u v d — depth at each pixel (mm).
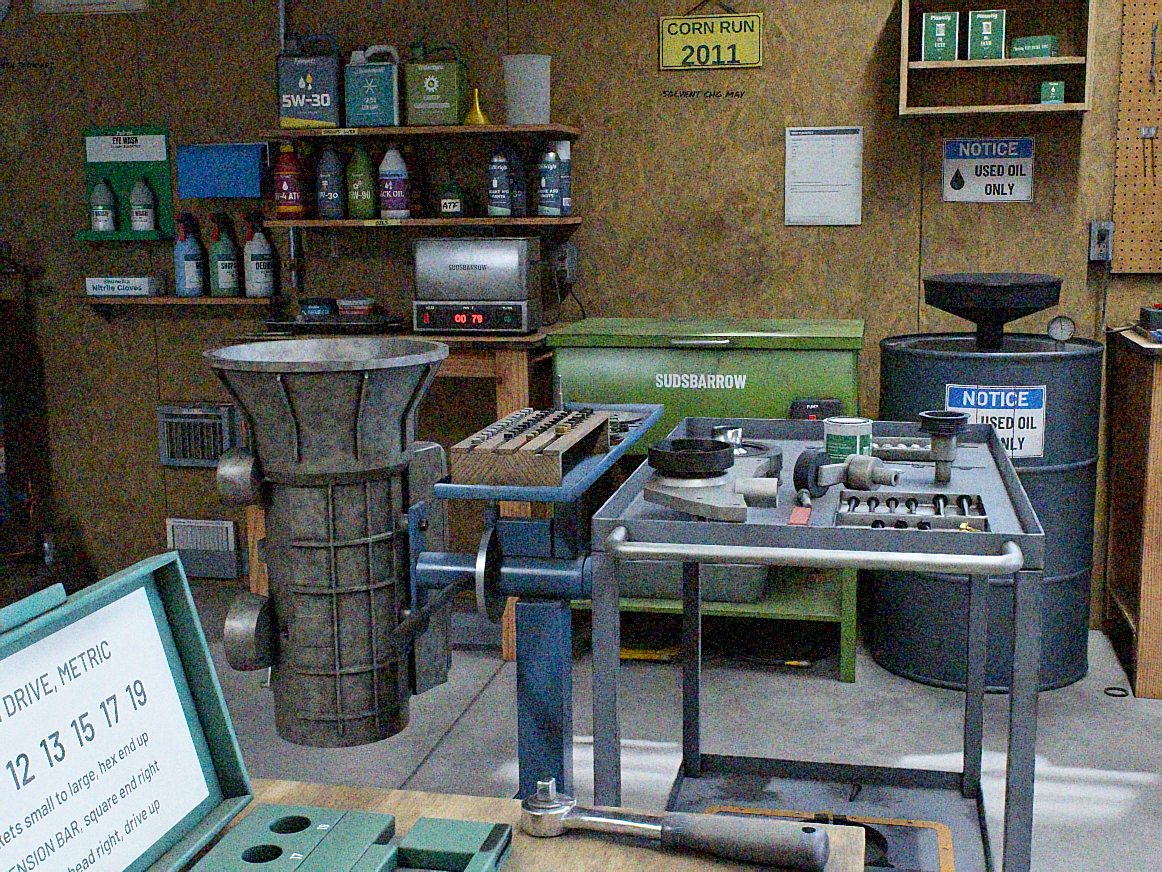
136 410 4611
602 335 3622
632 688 3639
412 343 2483
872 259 4036
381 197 4062
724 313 4152
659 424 3640
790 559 1640
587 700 3555
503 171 3980
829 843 837
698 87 4058
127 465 4652
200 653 884
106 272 4551
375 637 2342
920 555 1614
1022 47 3759
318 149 4230
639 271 4184
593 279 4217
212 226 4446
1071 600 3586
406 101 4052
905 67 3769
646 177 4133
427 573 2346
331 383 2177
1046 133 3881
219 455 2285
